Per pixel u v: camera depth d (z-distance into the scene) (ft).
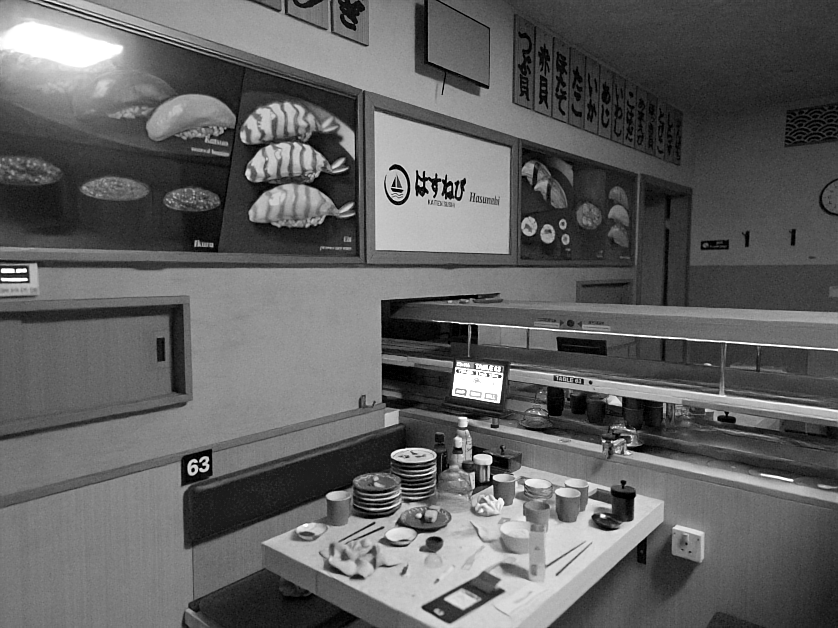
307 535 5.528
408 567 5.002
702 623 6.281
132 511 5.908
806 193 16.772
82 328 5.630
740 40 12.283
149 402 5.929
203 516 6.293
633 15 10.988
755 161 17.498
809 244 16.796
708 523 6.172
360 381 8.225
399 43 8.465
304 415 7.519
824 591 5.584
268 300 7.025
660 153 16.136
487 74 9.646
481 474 6.874
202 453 6.374
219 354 6.583
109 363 5.826
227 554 6.732
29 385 5.337
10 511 5.145
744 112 17.607
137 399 5.966
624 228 14.676
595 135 13.294
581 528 5.750
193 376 6.368
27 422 5.161
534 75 11.149
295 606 6.106
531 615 4.366
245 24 6.631
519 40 10.663
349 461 7.823
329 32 7.515
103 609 5.763
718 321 6.321
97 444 5.685
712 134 18.169
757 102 16.876
